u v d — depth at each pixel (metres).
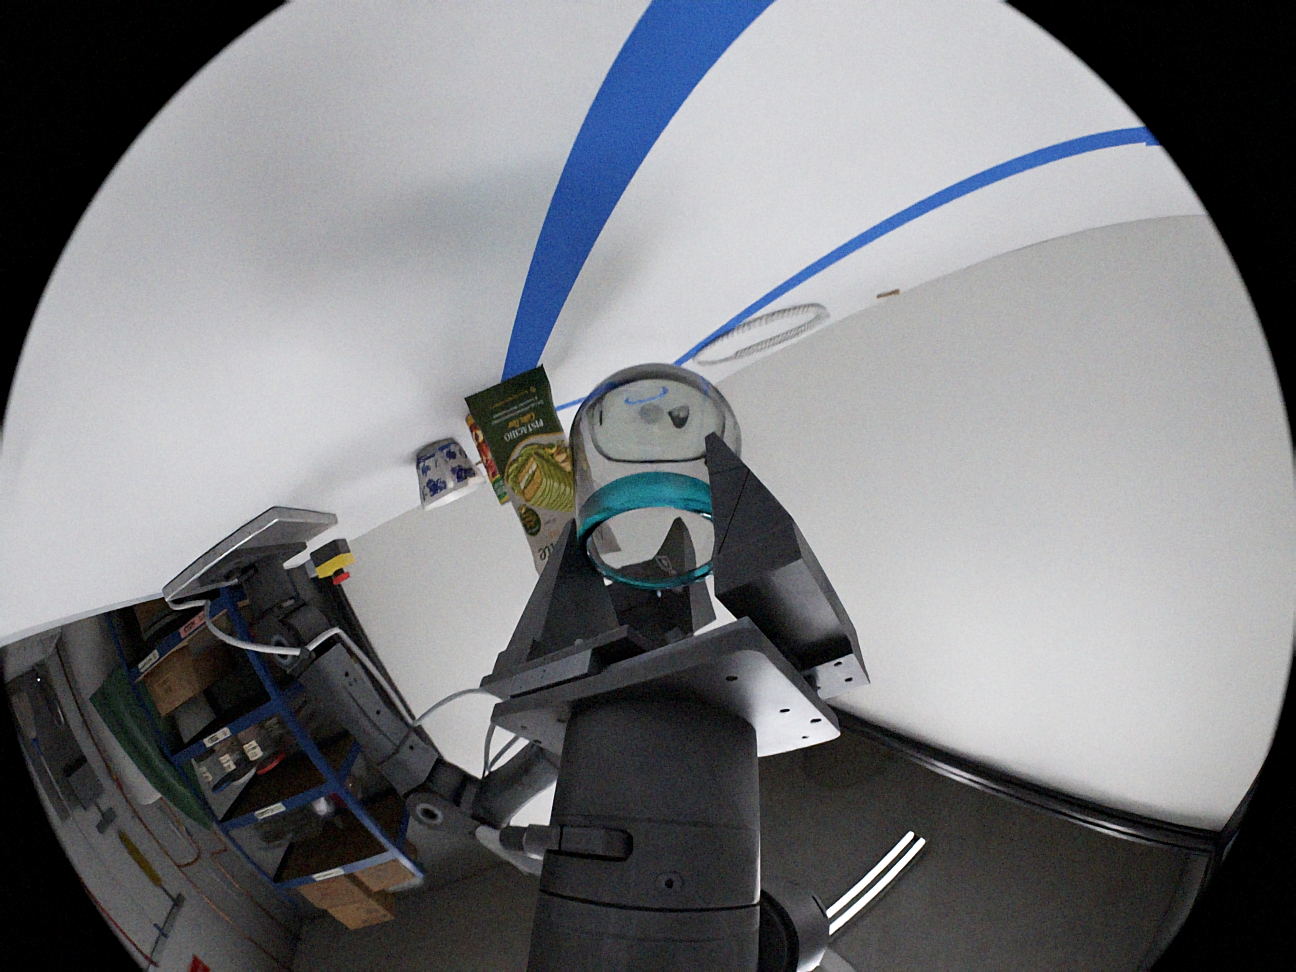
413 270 0.123
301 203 0.055
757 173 0.132
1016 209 0.152
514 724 0.127
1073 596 0.380
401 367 0.203
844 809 1.410
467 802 0.839
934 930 0.672
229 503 0.201
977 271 0.331
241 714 1.081
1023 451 0.400
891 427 0.603
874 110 0.077
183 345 0.061
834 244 0.241
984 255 0.289
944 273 0.368
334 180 0.055
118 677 0.524
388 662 0.800
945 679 0.687
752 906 0.073
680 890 0.067
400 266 0.116
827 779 1.621
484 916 1.371
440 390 0.274
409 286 0.133
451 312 0.174
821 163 0.125
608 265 0.197
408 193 0.080
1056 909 0.396
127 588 0.138
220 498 0.183
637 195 0.134
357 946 1.078
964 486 0.520
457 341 0.211
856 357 0.596
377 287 0.120
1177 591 0.189
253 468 0.187
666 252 0.202
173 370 0.065
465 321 0.192
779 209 0.174
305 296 0.095
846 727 1.023
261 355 0.105
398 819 1.306
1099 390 0.250
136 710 0.575
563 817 0.088
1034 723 0.485
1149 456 0.206
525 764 0.397
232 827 0.759
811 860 1.240
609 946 0.057
